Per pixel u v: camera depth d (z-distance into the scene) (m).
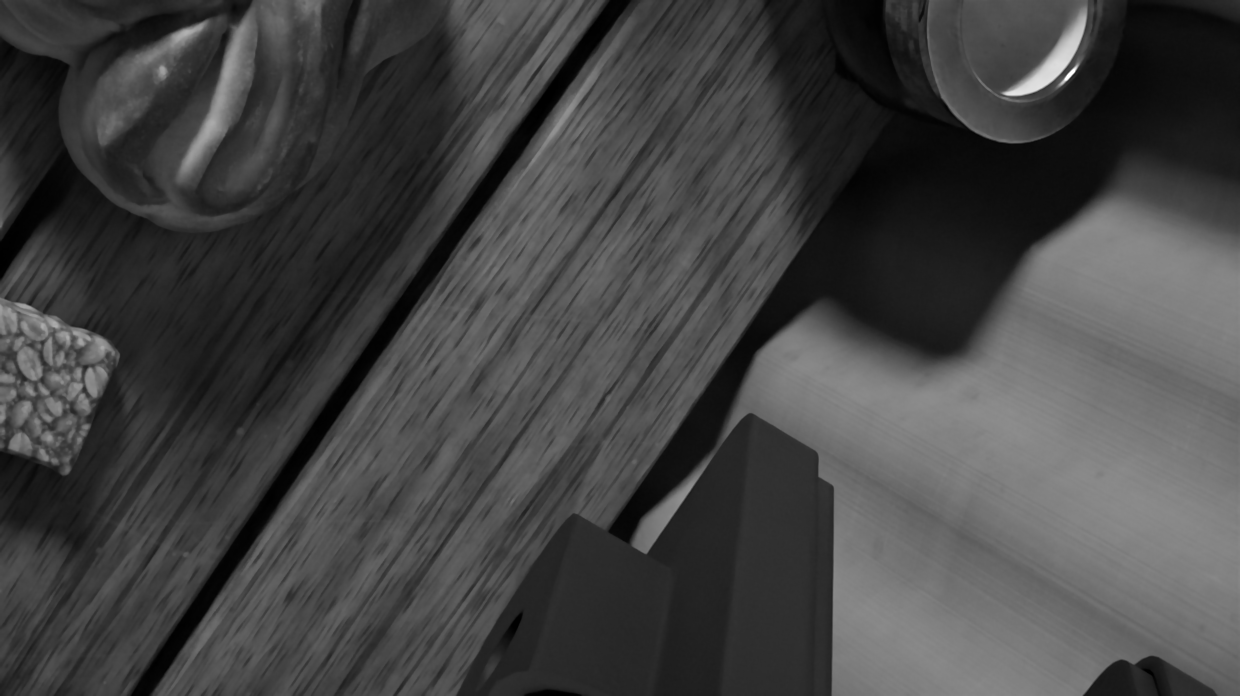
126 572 0.603
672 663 0.102
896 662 0.597
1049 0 0.632
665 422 0.692
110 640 0.607
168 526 0.606
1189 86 0.626
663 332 0.679
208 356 0.596
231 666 0.632
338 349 0.618
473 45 0.610
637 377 0.680
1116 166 0.652
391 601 0.656
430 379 0.638
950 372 0.658
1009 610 0.586
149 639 0.614
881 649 0.605
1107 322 0.606
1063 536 0.570
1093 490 0.579
